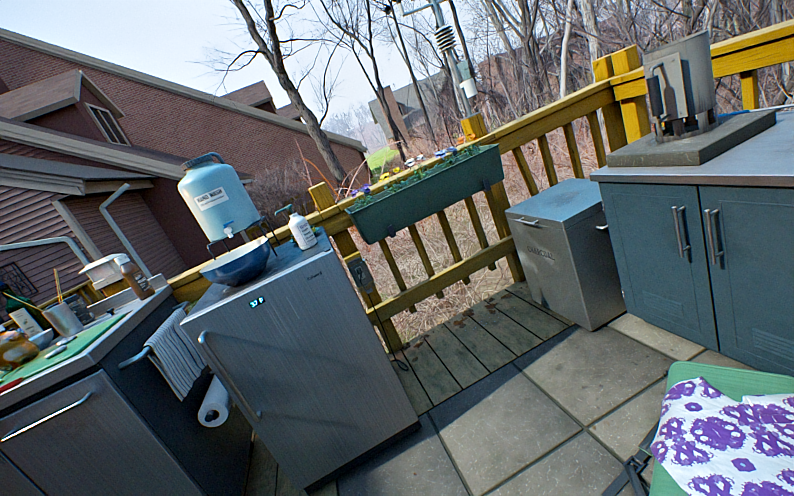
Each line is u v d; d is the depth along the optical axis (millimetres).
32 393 906
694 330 1144
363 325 1166
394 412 1270
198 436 1217
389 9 1695
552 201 1555
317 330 1126
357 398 1217
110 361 999
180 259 8918
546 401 1281
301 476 1219
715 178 862
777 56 1277
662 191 1023
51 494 978
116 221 6956
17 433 888
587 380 1293
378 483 1250
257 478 1502
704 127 1013
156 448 1031
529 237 1596
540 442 1149
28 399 932
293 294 1081
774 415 783
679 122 1030
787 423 762
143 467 1032
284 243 1561
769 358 959
